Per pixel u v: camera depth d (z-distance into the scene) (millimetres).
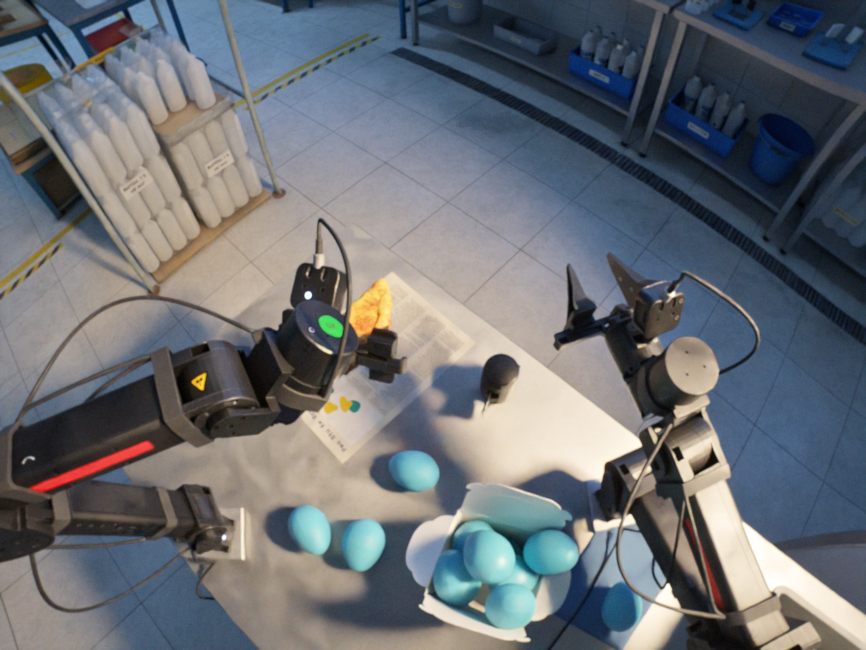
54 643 1235
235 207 2187
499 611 481
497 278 1970
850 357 1735
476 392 801
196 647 1249
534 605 492
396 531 689
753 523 1416
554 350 1802
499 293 1933
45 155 1983
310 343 388
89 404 342
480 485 554
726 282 1951
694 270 1984
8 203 2373
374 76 2754
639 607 563
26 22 2115
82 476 336
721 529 417
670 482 465
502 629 491
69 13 1970
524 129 2459
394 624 615
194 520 539
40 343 1844
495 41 2610
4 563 1356
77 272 2053
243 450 752
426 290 904
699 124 2072
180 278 2006
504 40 2603
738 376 1719
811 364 1727
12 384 1733
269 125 2536
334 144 2418
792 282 1951
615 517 657
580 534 677
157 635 1259
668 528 523
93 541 1409
